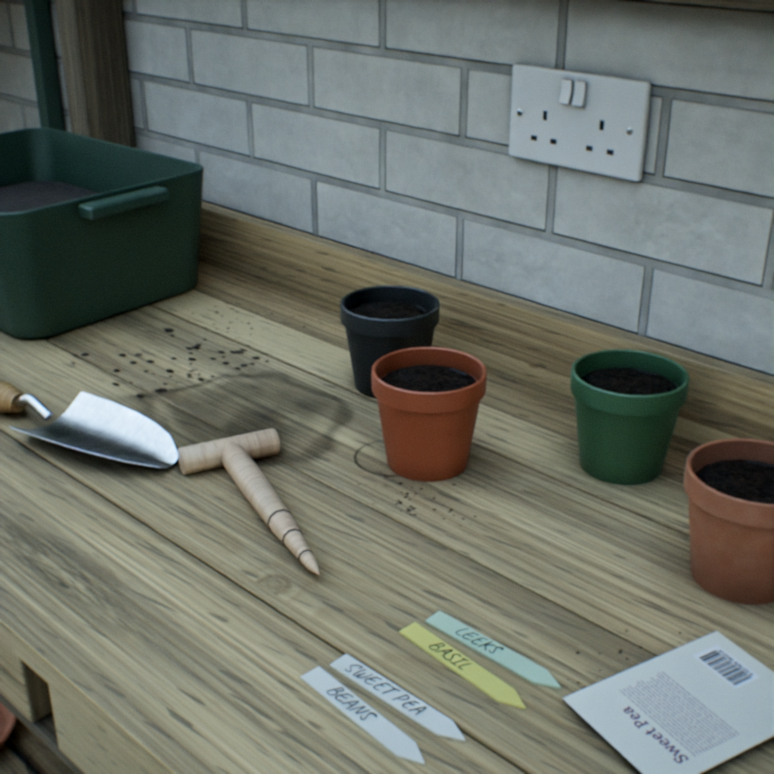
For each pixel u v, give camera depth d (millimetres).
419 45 1093
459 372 874
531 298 1093
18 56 1658
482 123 1068
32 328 1106
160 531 793
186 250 1217
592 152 978
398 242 1202
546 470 872
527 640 678
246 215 1280
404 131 1144
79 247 1106
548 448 906
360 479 860
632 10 917
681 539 781
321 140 1239
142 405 980
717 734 597
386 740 598
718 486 711
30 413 966
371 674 647
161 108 1438
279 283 1251
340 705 623
